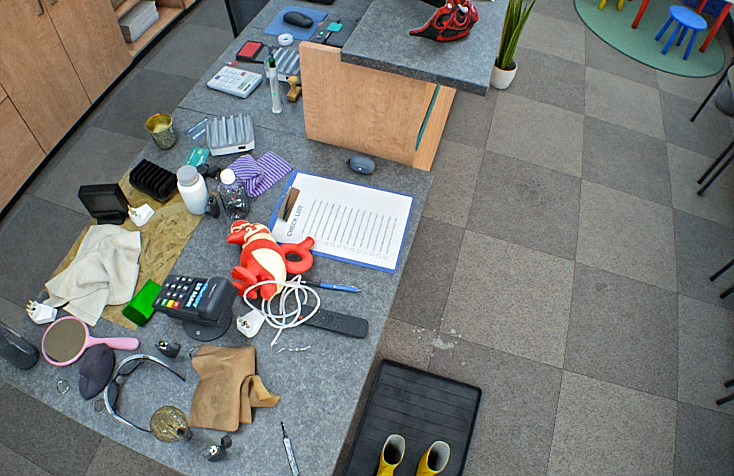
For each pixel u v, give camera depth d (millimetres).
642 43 2945
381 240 1105
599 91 2612
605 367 1709
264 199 1164
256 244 982
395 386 1651
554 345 1757
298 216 1134
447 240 2002
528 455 1532
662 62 2837
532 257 1970
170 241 1087
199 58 2637
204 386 893
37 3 1738
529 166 2252
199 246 1085
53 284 1000
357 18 1616
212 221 1124
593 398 1643
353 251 1087
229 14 1763
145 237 1091
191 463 826
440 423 1583
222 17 2882
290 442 859
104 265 1013
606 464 1510
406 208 1158
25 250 1898
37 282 1817
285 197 1147
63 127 2142
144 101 2428
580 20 3049
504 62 2433
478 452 1537
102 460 1461
